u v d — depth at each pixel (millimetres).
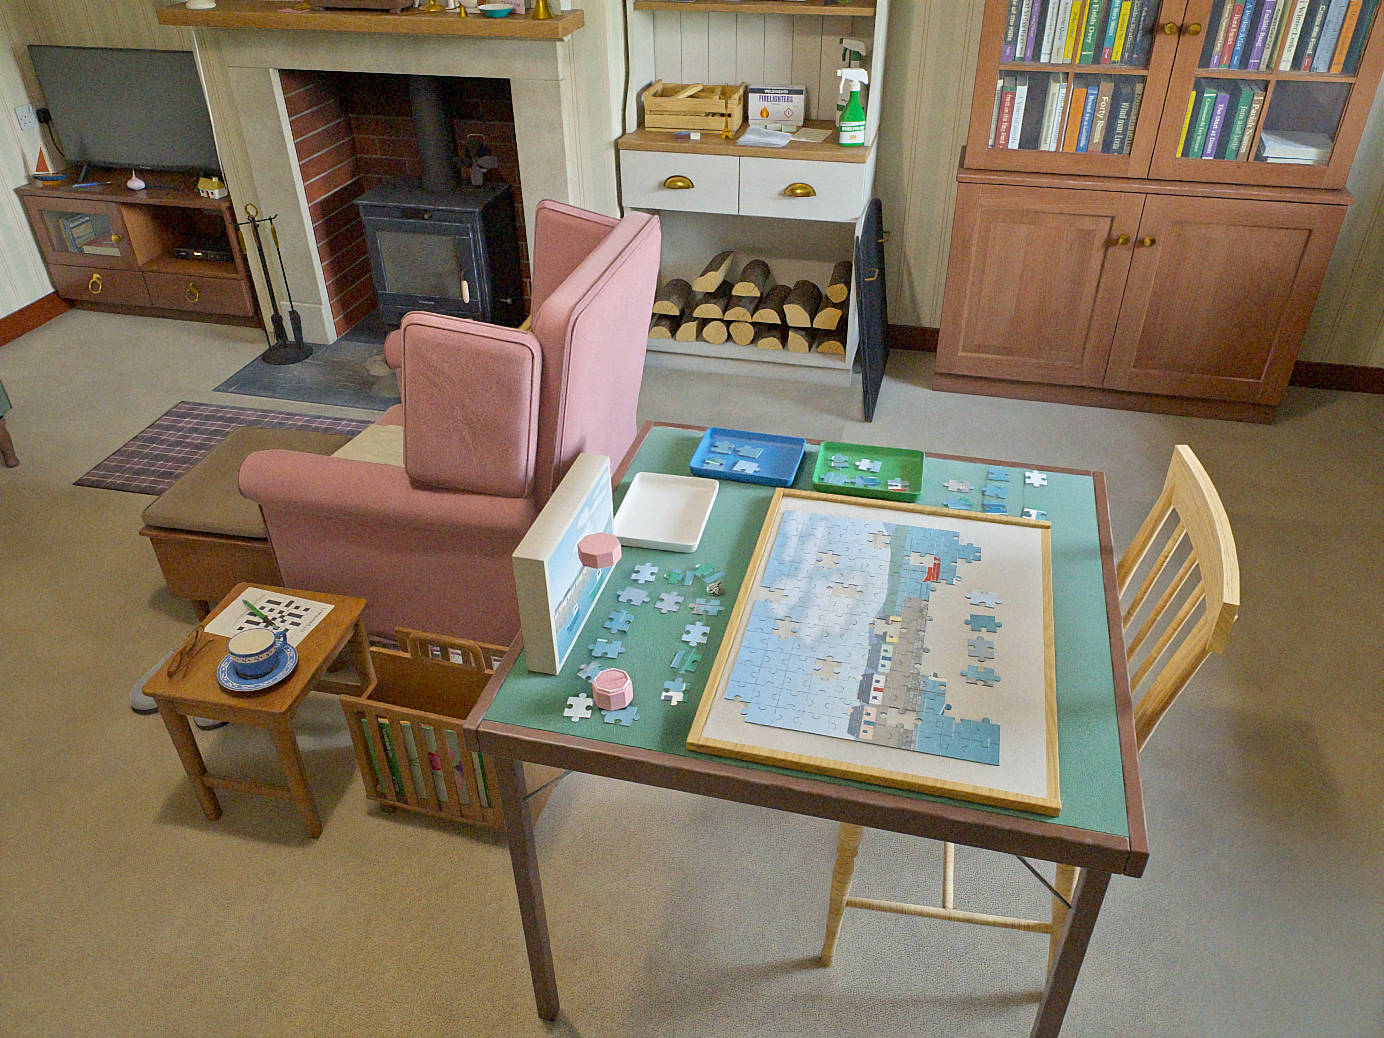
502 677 1471
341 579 2289
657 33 3553
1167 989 1846
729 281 3976
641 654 1508
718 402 3658
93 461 3387
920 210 3692
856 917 1973
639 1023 1808
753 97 3495
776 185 3361
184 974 1896
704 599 1606
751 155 3320
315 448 2700
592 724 1396
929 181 3630
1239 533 2972
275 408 3666
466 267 3793
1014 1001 1832
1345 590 2755
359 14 3190
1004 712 1392
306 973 1894
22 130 4088
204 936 1959
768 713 1393
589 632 1550
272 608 2164
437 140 3745
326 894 2031
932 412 3577
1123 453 3339
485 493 2075
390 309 3979
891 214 3725
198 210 4389
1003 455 3339
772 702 1410
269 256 3998
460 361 1900
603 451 2328
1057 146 3186
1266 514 3048
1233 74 2968
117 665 2581
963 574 1639
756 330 3810
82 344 4125
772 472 1903
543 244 2448
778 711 1396
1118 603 1586
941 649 1496
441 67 3380
